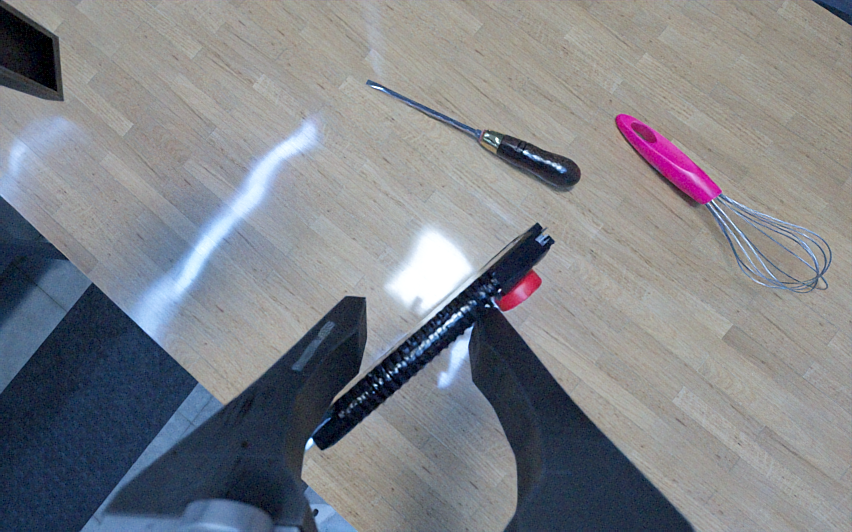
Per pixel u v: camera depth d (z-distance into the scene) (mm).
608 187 333
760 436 307
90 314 1094
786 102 332
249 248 346
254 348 337
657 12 346
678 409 313
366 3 363
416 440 322
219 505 57
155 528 63
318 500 509
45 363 1088
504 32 352
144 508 65
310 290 339
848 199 321
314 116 355
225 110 360
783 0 341
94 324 1092
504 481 315
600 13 349
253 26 367
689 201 328
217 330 340
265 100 359
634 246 327
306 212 346
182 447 75
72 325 1095
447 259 335
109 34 375
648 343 319
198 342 340
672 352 317
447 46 354
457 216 338
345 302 125
